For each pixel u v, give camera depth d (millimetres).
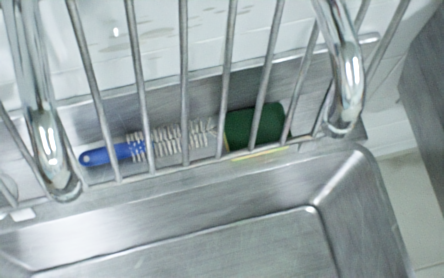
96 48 724
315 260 1250
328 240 1256
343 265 1204
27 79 405
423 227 1657
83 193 910
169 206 1033
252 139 902
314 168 1052
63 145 410
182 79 703
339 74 433
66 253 1138
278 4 624
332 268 1248
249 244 1251
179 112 953
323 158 1012
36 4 429
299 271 1242
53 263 1181
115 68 786
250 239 1254
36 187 954
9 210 895
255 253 1246
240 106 999
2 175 950
